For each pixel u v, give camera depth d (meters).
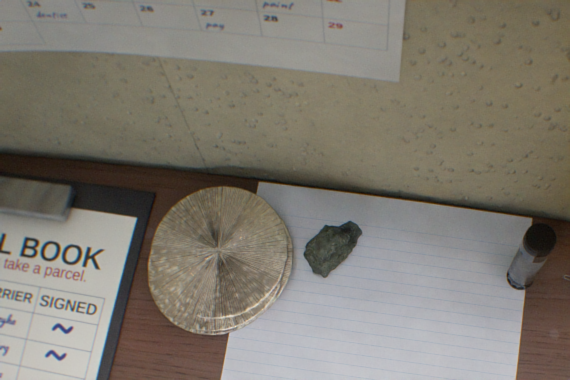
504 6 0.404
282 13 0.435
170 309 0.617
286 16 0.438
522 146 0.549
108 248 0.642
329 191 0.653
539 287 0.634
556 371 0.619
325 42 0.458
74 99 0.568
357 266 0.639
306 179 0.657
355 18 0.431
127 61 0.508
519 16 0.410
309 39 0.457
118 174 0.660
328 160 0.617
